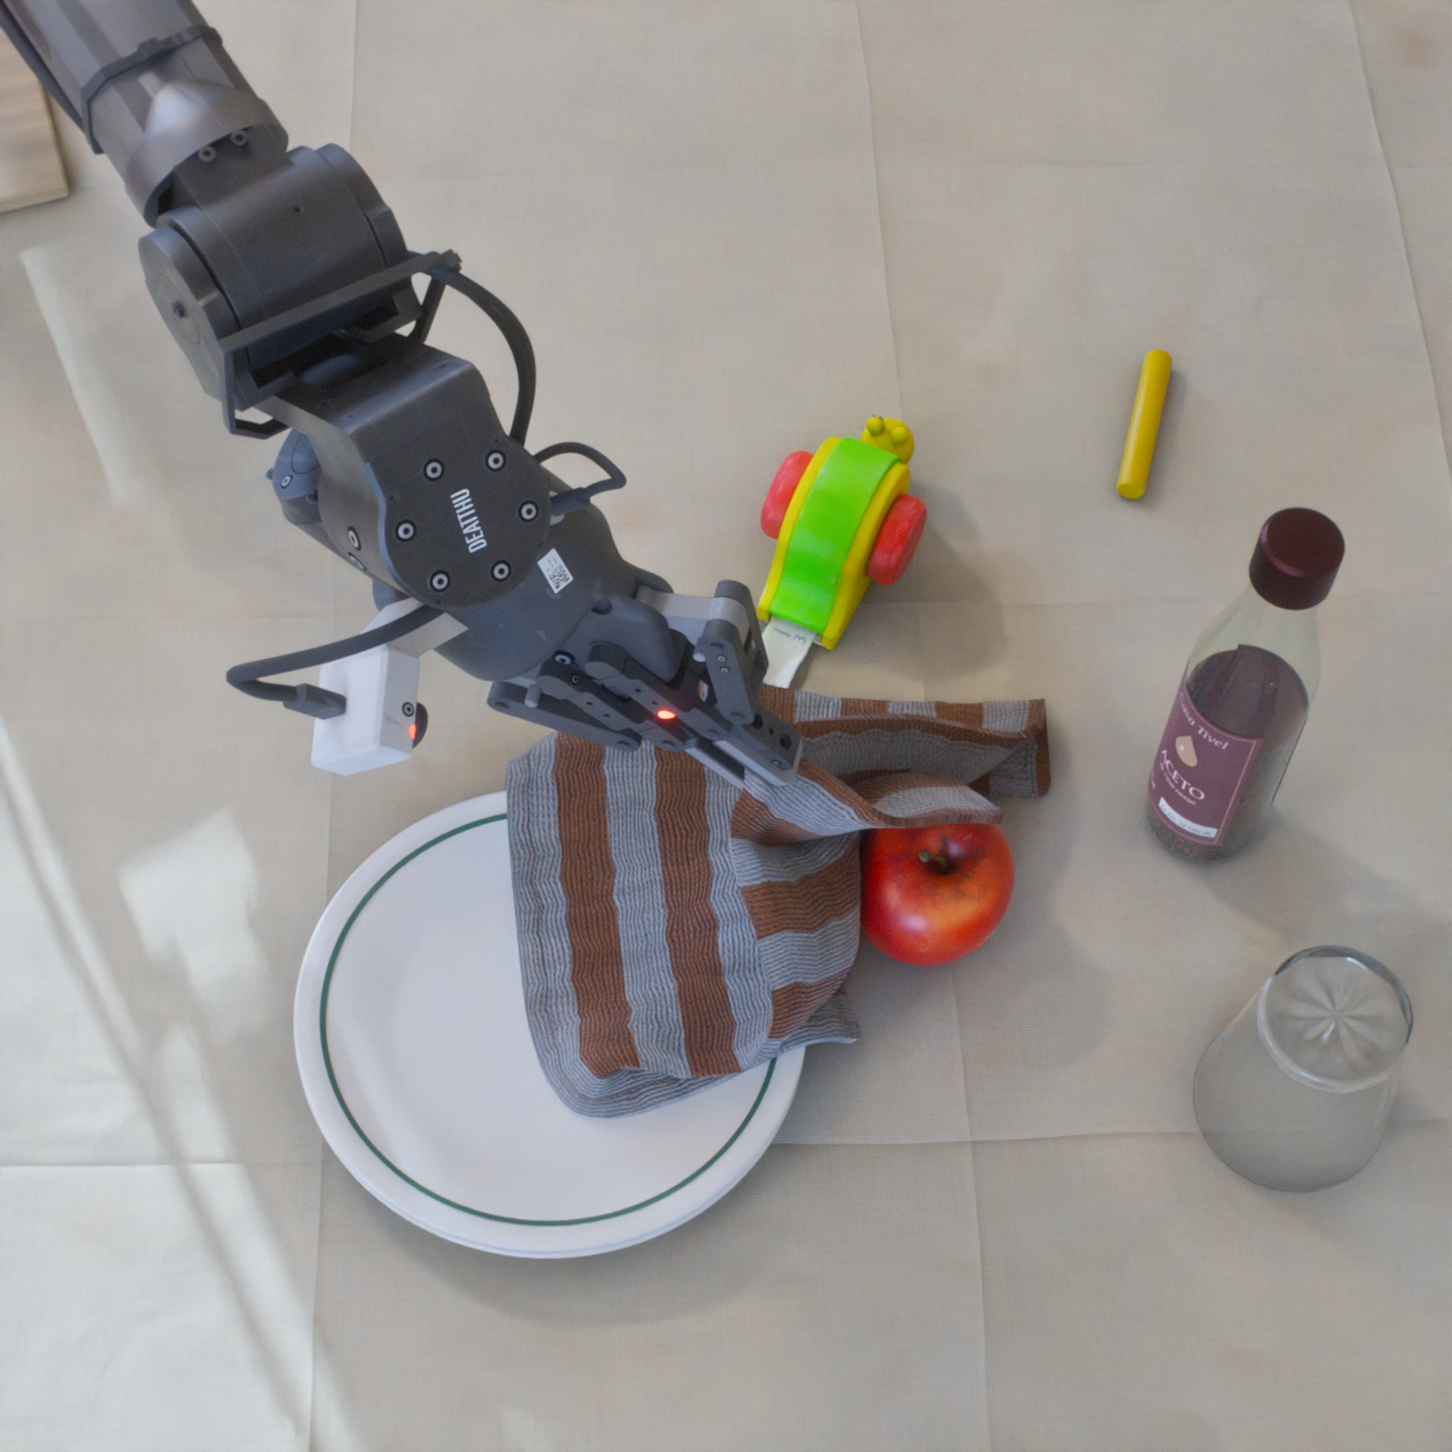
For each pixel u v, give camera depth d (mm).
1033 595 1225
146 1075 1099
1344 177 1355
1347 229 1338
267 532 1230
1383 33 1405
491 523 881
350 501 881
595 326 1293
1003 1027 1121
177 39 904
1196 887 1155
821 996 1072
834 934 1073
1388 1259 1075
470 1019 1100
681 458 1257
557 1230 1046
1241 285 1318
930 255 1320
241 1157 1083
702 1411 1038
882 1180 1086
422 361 883
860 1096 1104
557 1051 1084
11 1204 1069
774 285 1308
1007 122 1365
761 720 1041
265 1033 1110
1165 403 1281
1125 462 1250
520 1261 1065
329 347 944
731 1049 1072
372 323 918
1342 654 1215
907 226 1329
